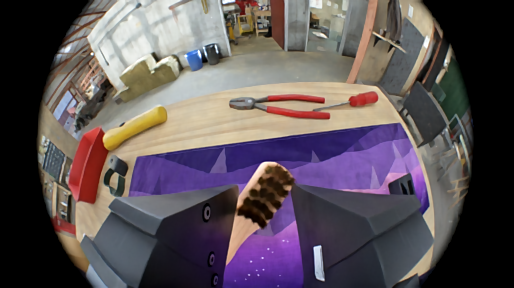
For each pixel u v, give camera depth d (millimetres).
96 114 2567
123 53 1455
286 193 94
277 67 1928
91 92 3389
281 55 2206
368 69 1166
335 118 220
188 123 244
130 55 1594
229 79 1837
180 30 1616
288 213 148
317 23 3843
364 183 151
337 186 157
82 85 2643
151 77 1904
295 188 92
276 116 232
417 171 130
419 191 108
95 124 2176
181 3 1134
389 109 225
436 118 455
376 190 140
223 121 237
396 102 1405
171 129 242
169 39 1698
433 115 503
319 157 183
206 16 1515
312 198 56
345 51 2181
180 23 1491
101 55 1094
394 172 147
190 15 1414
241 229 101
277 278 103
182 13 1327
